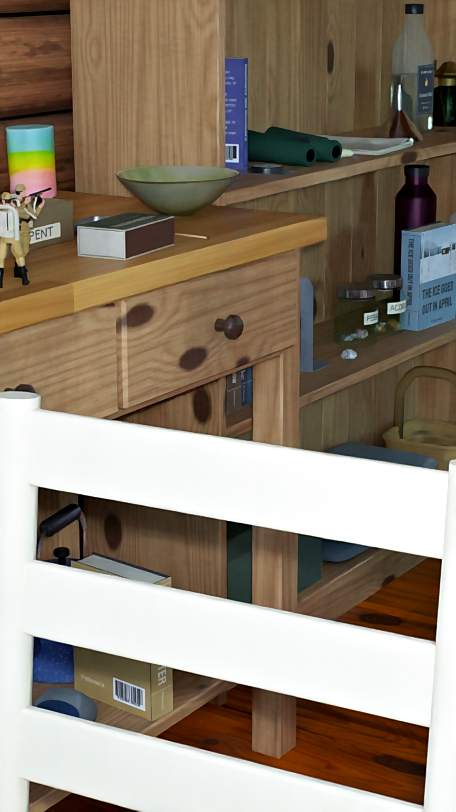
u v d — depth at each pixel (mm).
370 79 3206
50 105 2505
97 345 1840
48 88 2476
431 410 3588
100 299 1817
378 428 3459
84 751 1162
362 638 1045
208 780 1115
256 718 2401
